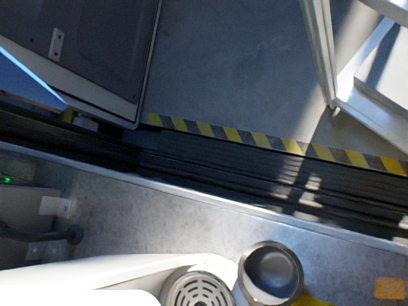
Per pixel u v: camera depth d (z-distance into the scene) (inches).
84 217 26.48
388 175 56.02
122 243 25.30
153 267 18.77
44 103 6.68
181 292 22.22
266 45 64.30
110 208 25.94
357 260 20.78
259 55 64.44
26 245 25.31
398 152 55.75
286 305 19.41
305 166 59.65
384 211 55.25
